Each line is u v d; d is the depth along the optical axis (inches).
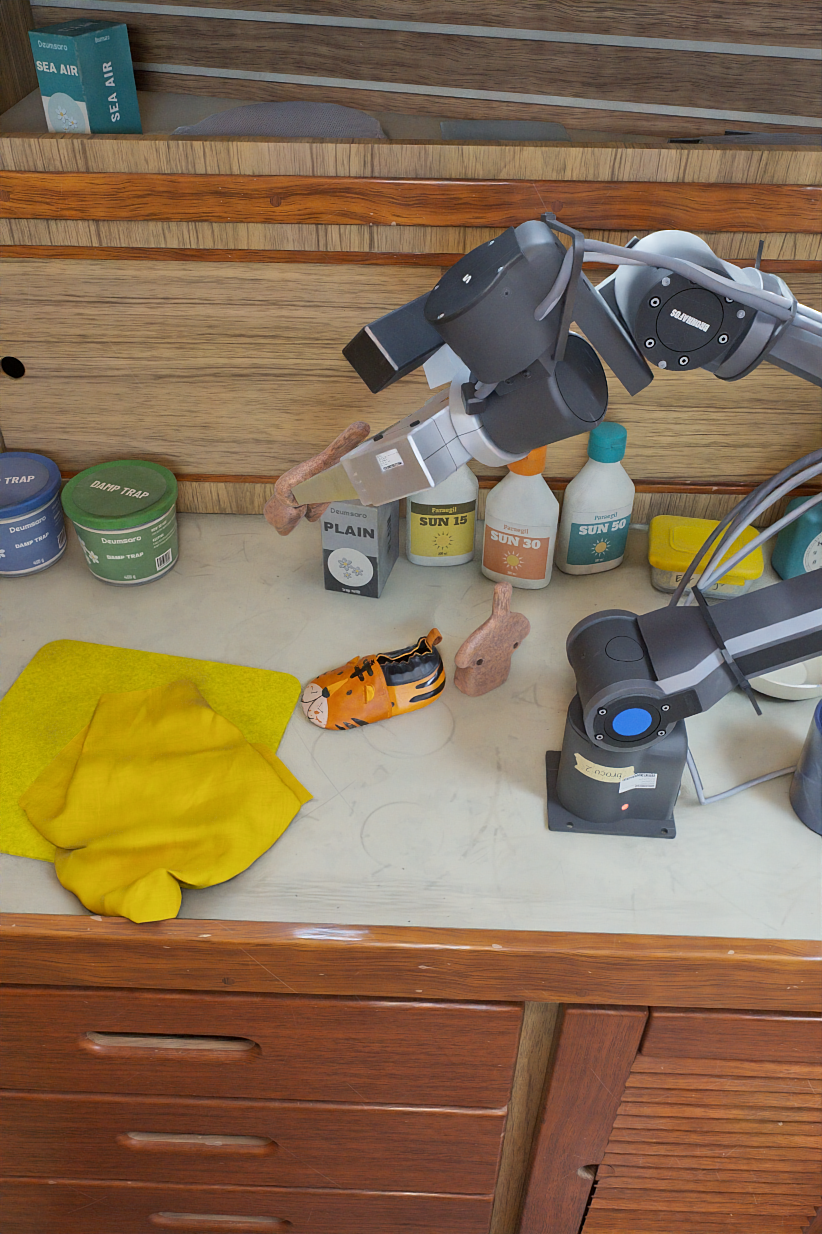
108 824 28.81
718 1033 28.40
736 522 26.04
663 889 28.15
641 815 29.72
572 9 39.70
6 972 26.60
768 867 28.74
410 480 22.05
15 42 44.65
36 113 43.34
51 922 25.64
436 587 38.57
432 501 37.53
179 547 40.46
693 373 38.12
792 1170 34.04
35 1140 34.60
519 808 30.33
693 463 40.63
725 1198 35.90
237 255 35.23
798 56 38.60
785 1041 28.56
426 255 35.01
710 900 27.88
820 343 20.66
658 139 40.88
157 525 37.24
